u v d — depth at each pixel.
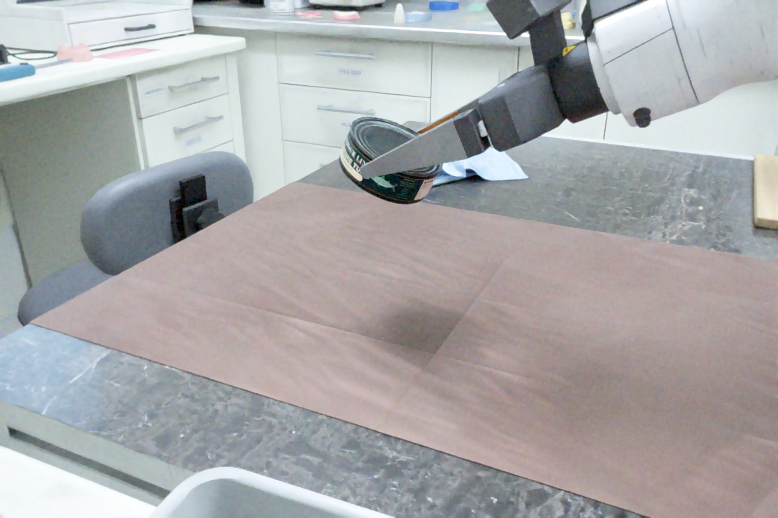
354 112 1.769
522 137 0.474
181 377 0.540
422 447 0.466
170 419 0.493
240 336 0.594
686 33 0.424
